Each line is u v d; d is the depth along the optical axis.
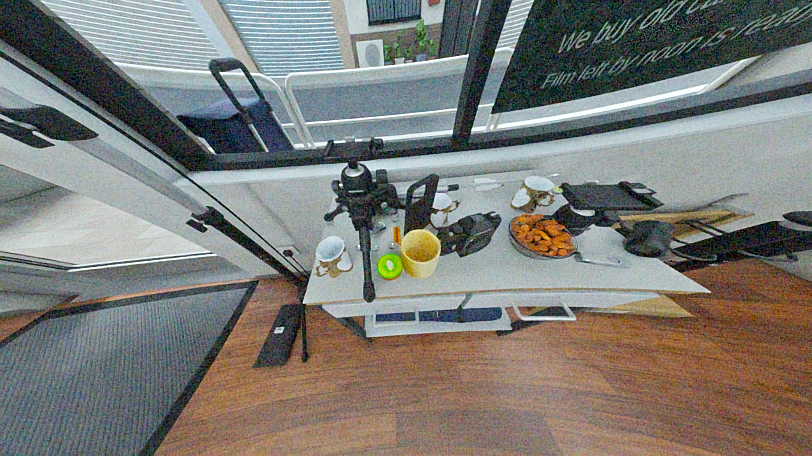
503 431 0.710
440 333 0.897
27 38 0.455
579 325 0.903
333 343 0.904
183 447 0.774
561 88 0.552
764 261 1.097
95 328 1.087
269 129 0.932
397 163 0.609
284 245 0.894
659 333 0.894
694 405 0.775
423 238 0.375
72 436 0.849
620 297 0.369
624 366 0.821
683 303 0.970
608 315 0.930
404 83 5.095
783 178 0.725
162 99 4.640
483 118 2.996
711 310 0.956
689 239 0.994
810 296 1.005
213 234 0.800
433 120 3.124
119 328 1.070
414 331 0.770
